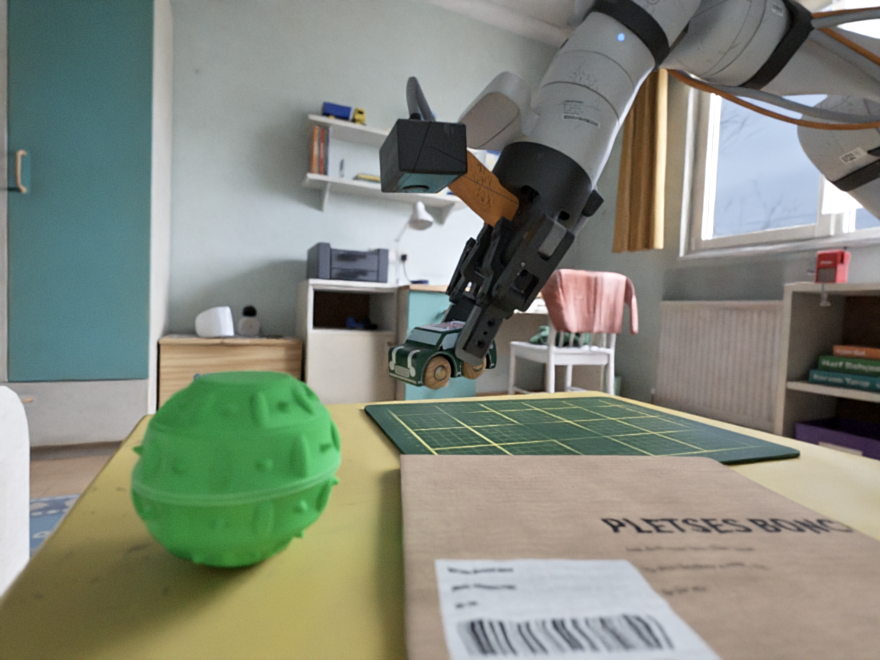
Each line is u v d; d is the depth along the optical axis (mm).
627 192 2691
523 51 3063
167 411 162
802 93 401
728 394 2197
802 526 209
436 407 445
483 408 449
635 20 311
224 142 2343
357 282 2174
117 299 1712
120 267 1711
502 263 316
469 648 125
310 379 2107
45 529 1168
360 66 2612
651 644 129
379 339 2236
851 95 402
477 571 161
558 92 317
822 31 359
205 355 1977
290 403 166
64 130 1619
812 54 375
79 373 1676
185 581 159
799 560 178
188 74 2259
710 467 286
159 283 1955
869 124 383
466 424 383
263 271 2455
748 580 164
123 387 1736
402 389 2221
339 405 451
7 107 1557
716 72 387
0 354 1580
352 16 2578
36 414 1630
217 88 2316
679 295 2558
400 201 2754
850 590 161
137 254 1731
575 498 228
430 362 298
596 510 215
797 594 157
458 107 2885
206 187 2320
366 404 461
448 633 131
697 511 220
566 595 152
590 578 161
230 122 2349
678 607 148
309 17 2482
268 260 2463
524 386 3219
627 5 309
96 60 1646
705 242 2473
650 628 136
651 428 395
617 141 2997
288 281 2512
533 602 148
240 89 2360
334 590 157
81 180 1647
